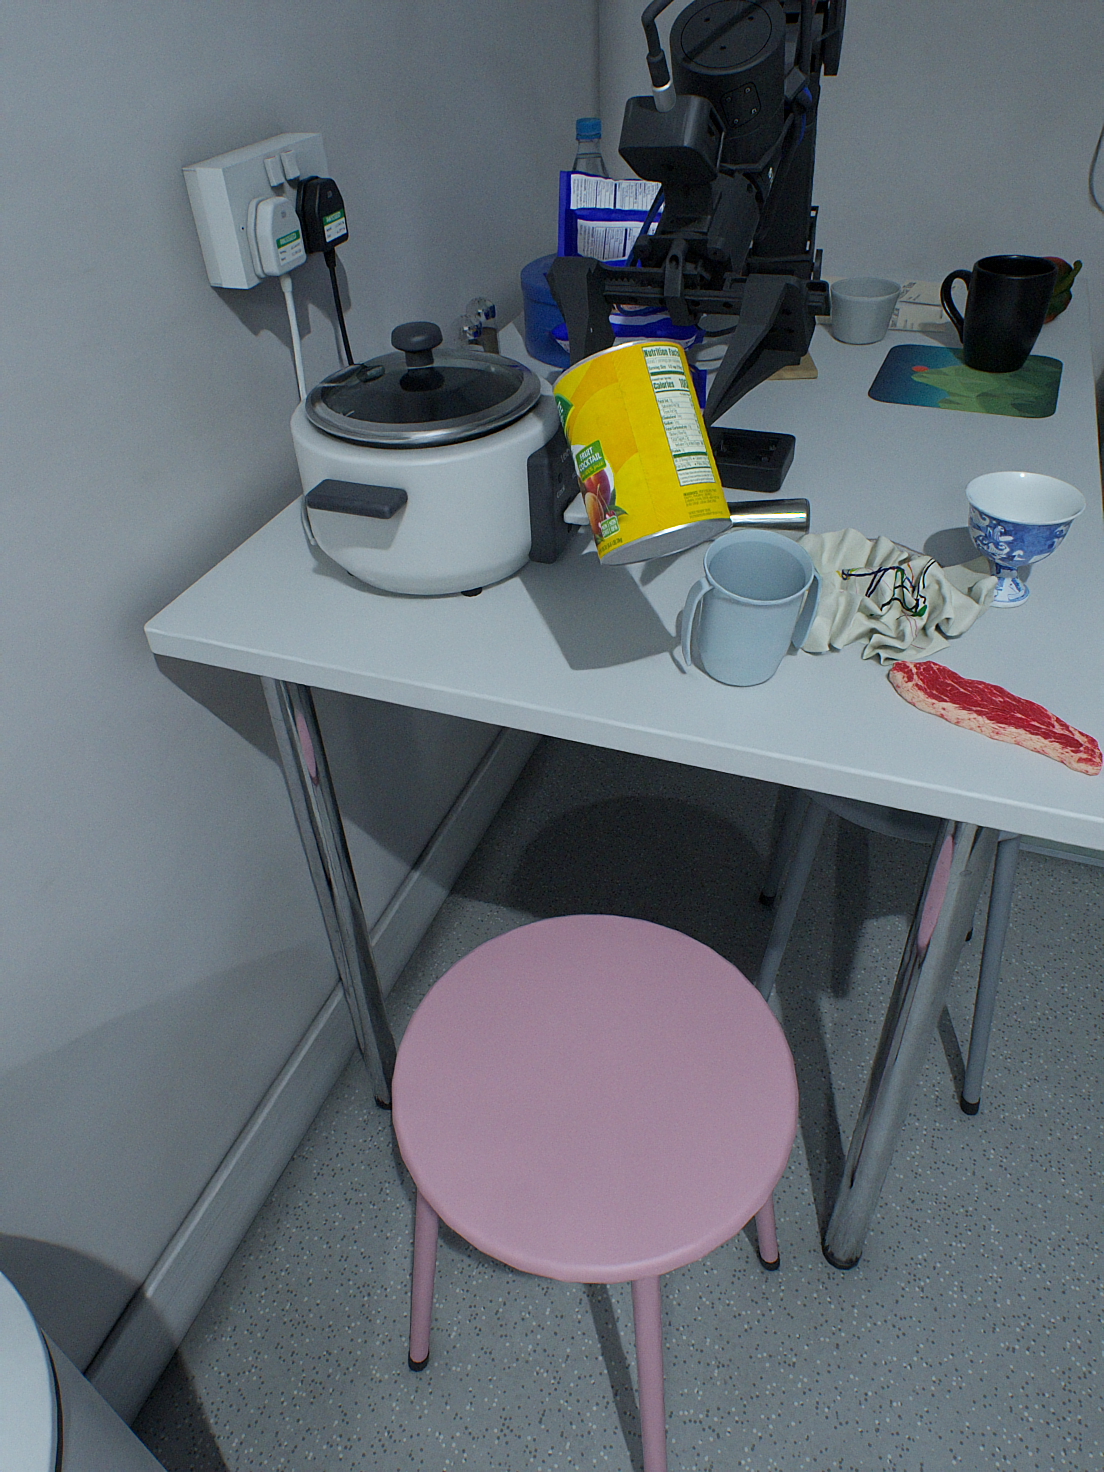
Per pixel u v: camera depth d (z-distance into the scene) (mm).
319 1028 1241
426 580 776
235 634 787
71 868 813
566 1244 692
